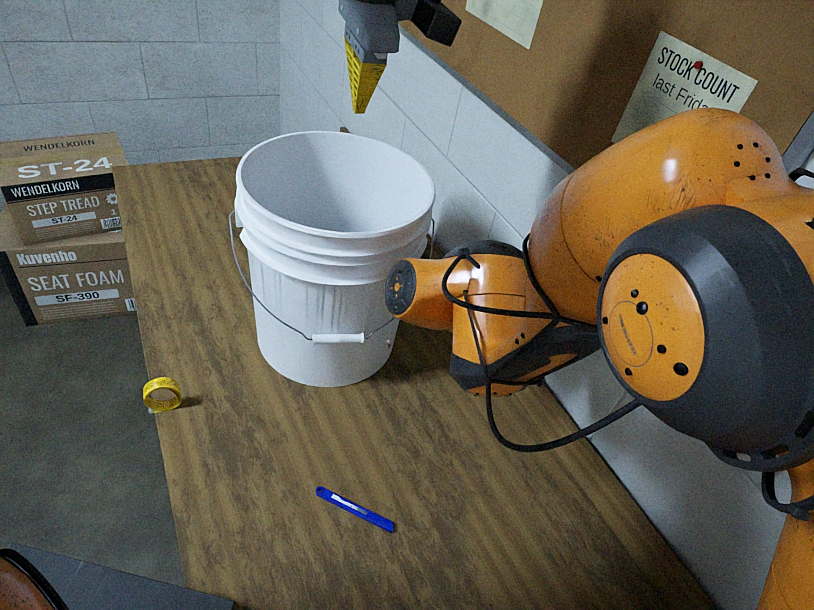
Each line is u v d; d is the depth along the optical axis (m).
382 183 0.971
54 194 1.655
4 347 1.828
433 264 0.638
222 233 1.246
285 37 1.976
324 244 0.736
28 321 1.893
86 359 1.846
